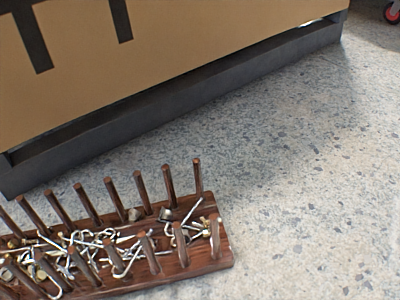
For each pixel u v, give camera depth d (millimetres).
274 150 718
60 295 469
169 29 666
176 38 689
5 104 536
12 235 565
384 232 539
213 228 443
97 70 616
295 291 478
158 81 721
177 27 676
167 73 725
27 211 501
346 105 828
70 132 694
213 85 858
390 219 557
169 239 553
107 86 648
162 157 727
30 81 546
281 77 959
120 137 757
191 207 587
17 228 531
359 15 1333
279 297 473
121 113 736
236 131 780
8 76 514
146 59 671
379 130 744
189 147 747
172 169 695
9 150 789
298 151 710
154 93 793
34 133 603
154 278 489
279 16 855
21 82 536
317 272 497
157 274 495
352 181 633
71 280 494
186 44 714
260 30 839
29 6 473
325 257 516
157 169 699
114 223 573
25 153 652
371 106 818
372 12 1365
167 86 814
